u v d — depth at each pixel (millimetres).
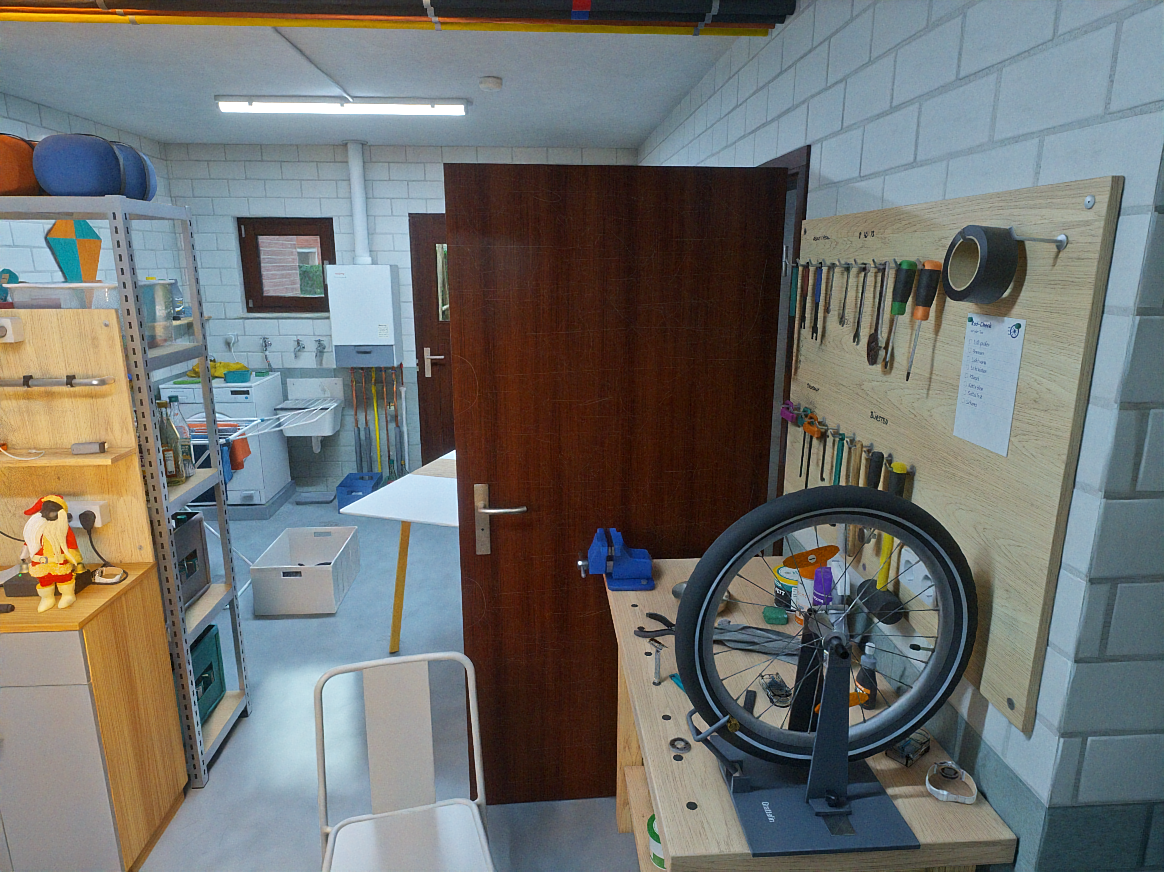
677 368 2128
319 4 2000
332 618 3682
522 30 2258
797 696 1265
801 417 1961
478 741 1814
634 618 1838
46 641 1884
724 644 1715
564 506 2194
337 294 5025
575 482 2179
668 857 1119
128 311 2114
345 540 4229
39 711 1929
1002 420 1139
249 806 2417
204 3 2033
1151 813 1100
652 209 2015
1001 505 1147
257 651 3372
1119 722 1055
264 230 5263
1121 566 994
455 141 4960
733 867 1121
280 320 5361
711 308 2096
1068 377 998
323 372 5470
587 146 5176
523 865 2182
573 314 2061
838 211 1793
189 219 2456
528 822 2349
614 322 2078
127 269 2087
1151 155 883
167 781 2316
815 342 1902
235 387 4853
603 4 2028
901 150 1481
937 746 1356
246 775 2562
